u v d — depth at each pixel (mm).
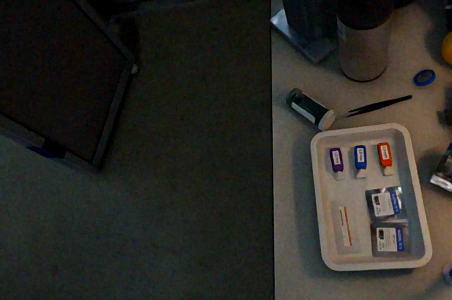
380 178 673
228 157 1565
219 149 1585
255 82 1644
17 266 1632
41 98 1333
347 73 735
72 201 1669
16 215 1713
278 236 686
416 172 635
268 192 1481
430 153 670
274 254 678
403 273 622
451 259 613
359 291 629
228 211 1494
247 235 1448
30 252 1639
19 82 1245
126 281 1501
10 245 1672
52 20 1336
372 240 642
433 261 618
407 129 692
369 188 672
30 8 1250
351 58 680
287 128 746
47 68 1341
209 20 1803
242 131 1586
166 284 1461
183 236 1505
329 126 726
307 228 679
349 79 748
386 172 665
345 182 685
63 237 1625
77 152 1524
